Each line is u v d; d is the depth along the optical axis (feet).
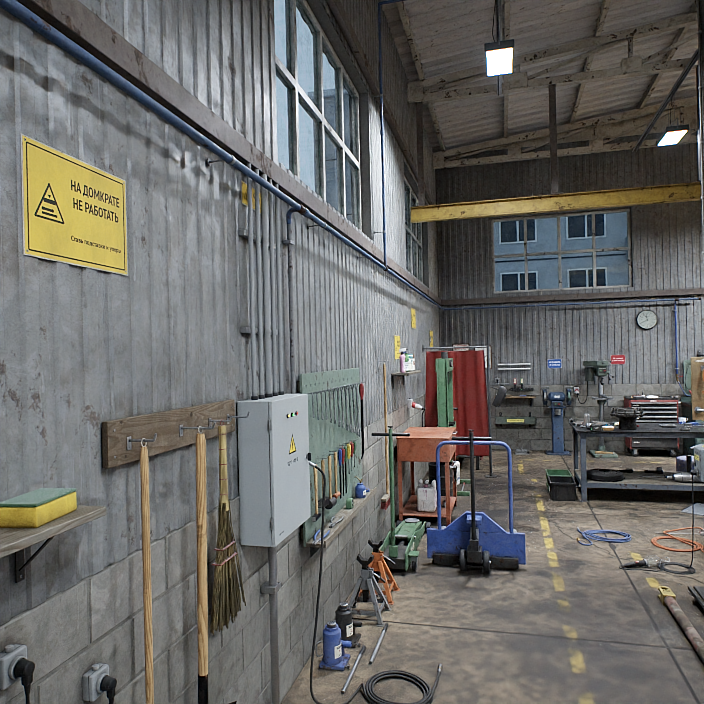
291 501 9.305
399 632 12.667
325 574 12.783
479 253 36.064
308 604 11.659
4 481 4.665
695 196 23.367
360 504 13.757
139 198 6.503
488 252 35.942
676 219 33.338
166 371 6.989
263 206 9.459
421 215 26.100
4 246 4.751
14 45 4.893
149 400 6.641
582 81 24.378
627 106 32.919
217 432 7.982
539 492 24.879
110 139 6.040
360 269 16.612
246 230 9.274
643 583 14.991
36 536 4.205
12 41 4.879
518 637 12.317
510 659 11.447
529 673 10.932
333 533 11.572
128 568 6.163
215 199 8.240
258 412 8.668
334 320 14.017
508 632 12.546
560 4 22.186
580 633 12.428
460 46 24.427
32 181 5.007
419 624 13.016
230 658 8.363
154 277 6.747
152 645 6.059
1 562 4.620
